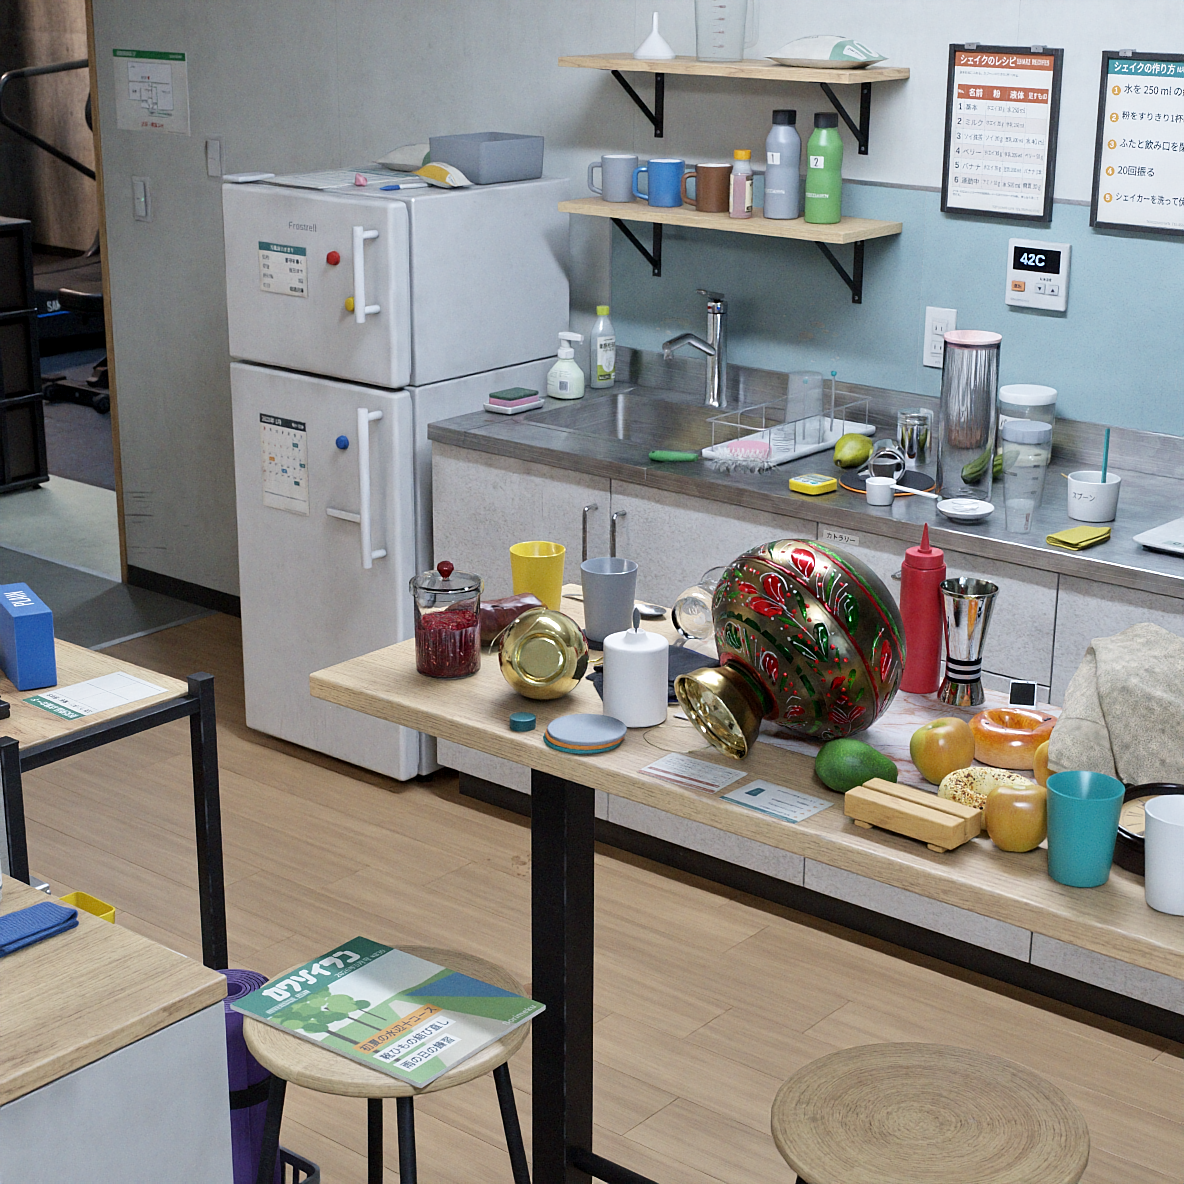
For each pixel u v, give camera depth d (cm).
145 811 457.1
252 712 491.0
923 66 411.8
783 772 231.1
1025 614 357.2
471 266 447.2
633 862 433.9
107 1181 210.4
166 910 411.3
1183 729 216.3
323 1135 335.3
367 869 429.8
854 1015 373.5
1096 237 396.9
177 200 562.2
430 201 433.9
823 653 225.8
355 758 471.3
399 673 260.8
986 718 234.9
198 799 272.3
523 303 462.4
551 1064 281.2
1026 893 202.5
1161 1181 324.6
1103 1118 341.7
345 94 513.6
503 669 249.1
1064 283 401.4
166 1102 214.5
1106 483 364.5
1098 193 393.4
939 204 416.5
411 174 471.0
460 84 489.2
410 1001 235.8
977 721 234.5
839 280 435.4
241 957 392.9
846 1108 216.2
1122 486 390.7
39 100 1192.8
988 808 210.2
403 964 244.2
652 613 283.4
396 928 404.6
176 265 568.6
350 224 433.8
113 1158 210.4
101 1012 209.7
